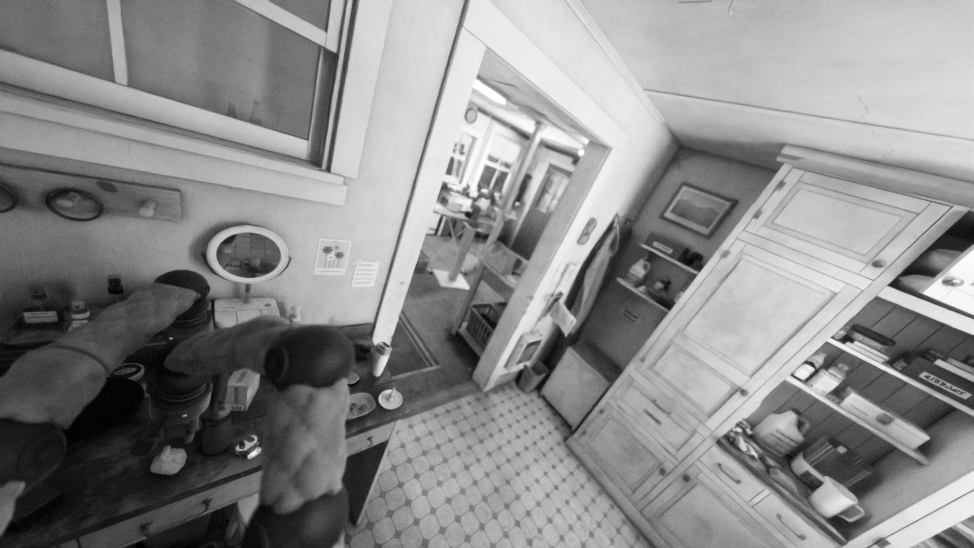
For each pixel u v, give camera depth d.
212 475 0.700
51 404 0.360
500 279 2.516
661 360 1.841
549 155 5.989
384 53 0.804
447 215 3.652
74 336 0.410
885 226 1.233
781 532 1.457
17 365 0.365
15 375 0.356
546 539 1.656
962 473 1.117
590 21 1.121
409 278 1.277
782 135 1.352
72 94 0.580
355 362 1.157
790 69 0.918
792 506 1.430
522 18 0.977
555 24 1.060
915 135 0.947
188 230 0.760
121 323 0.456
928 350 1.399
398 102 0.891
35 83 0.550
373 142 0.910
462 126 4.943
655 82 1.395
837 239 1.327
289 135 0.818
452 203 3.907
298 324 0.417
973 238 1.316
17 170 0.551
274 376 0.343
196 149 0.668
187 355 0.456
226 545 1.170
